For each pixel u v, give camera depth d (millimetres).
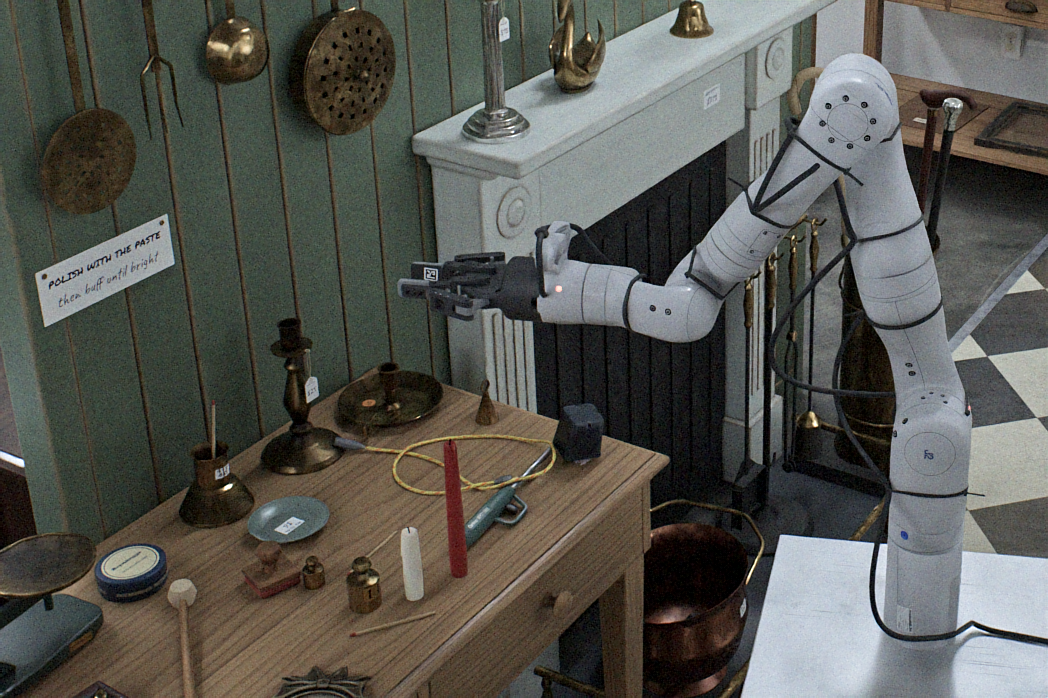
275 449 2206
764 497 3282
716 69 3077
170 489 2121
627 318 1841
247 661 1839
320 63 2141
